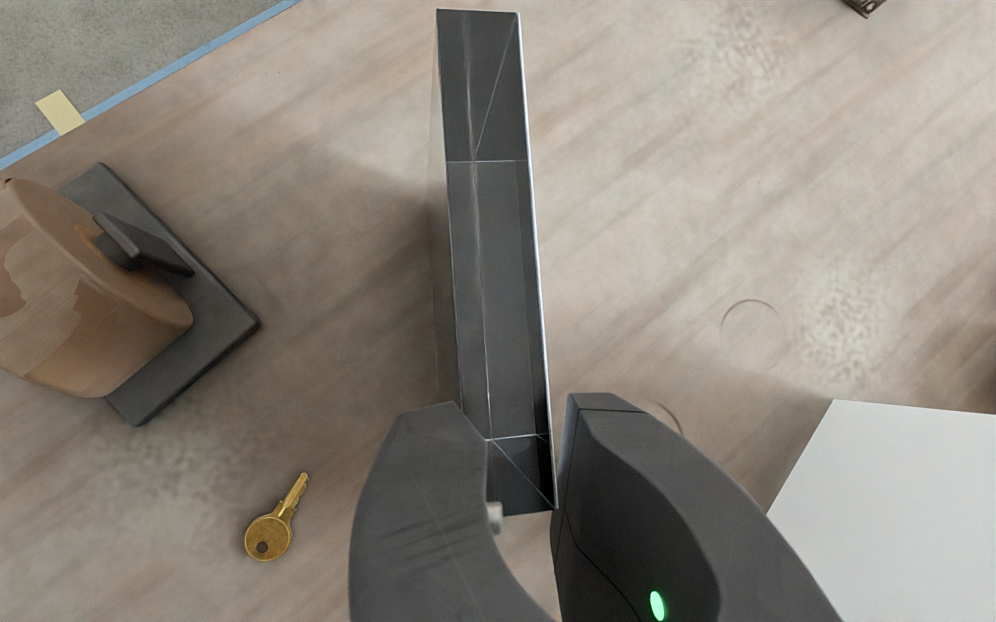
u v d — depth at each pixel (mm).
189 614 311
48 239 218
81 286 223
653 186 392
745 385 390
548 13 389
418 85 366
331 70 356
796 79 423
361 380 341
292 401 333
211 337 316
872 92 436
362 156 355
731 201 402
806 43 428
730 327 393
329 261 345
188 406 322
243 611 317
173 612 310
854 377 408
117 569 307
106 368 246
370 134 357
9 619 295
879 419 353
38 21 1020
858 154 428
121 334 240
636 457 113
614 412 134
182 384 312
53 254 218
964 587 248
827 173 420
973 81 456
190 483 318
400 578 83
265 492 325
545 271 371
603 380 371
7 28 1009
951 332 428
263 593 320
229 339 318
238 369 329
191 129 337
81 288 223
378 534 91
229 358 328
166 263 281
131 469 313
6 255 215
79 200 310
